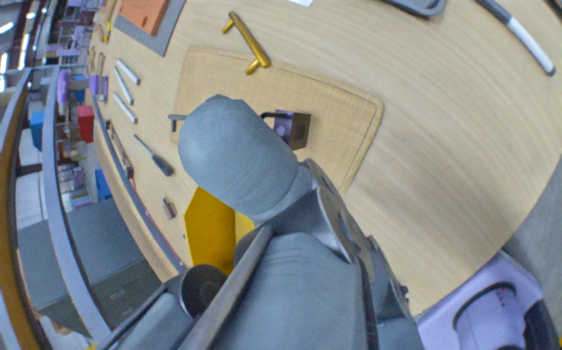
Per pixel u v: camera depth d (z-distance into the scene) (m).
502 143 0.112
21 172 6.431
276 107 0.239
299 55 0.213
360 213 0.216
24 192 6.298
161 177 0.439
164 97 0.373
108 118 0.658
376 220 0.207
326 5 0.180
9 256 0.187
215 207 0.268
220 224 0.284
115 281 1.336
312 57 0.206
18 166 6.020
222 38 0.265
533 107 0.074
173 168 0.398
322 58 0.201
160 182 0.447
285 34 0.215
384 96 0.177
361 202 0.213
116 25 0.530
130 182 0.618
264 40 0.231
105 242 1.430
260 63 0.225
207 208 0.254
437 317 0.231
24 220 5.383
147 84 0.410
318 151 0.224
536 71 0.057
